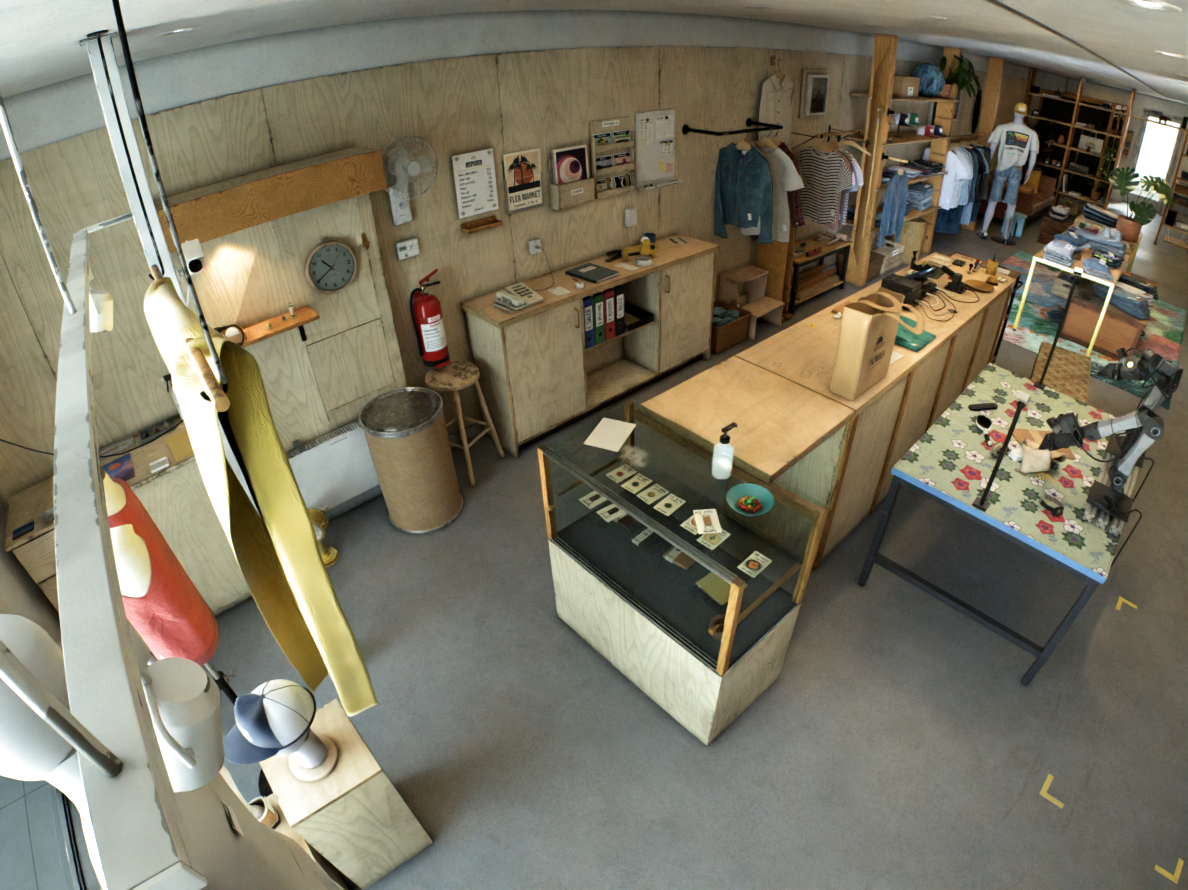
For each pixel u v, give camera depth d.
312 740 1.487
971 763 2.024
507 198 3.302
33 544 1.932
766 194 4.040
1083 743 2.002
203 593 2.580
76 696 0.240
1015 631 2.502
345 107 2.495
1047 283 6.149
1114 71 3.658
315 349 2.845
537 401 3.638
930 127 5.736
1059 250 4.543
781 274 4.930
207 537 2.495
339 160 2.321
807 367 2.624
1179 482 3.254
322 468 3.057
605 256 3.967
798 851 1.843
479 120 2.975
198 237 2.071
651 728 2.284
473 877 1.814
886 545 3.017
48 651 0.513
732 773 2.108
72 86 1.708
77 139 1.804
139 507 1.329
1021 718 2.144
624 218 3.964
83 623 0.277
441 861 1.856
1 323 1.867
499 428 3.740
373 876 1.759
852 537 3.080
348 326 2.916
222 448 0.982
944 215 6.572
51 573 2.022
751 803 2.006
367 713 2.340
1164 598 2.528
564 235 3.702
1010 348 4.794
